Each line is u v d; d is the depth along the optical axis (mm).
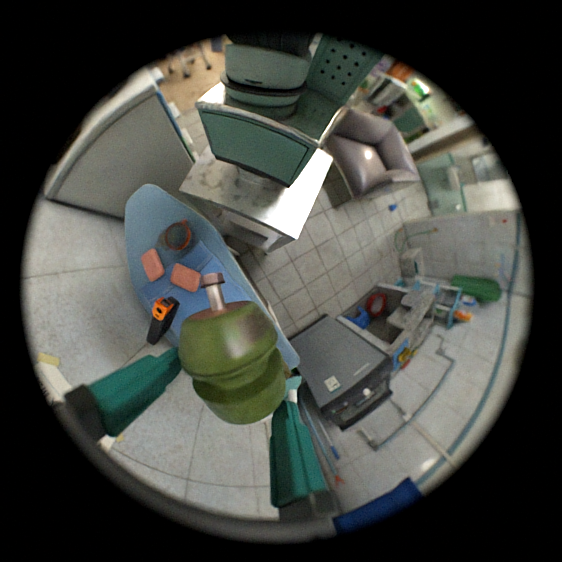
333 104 122
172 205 297
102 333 162
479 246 512
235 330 66
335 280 1408
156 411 183
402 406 590
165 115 122
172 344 378
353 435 626
